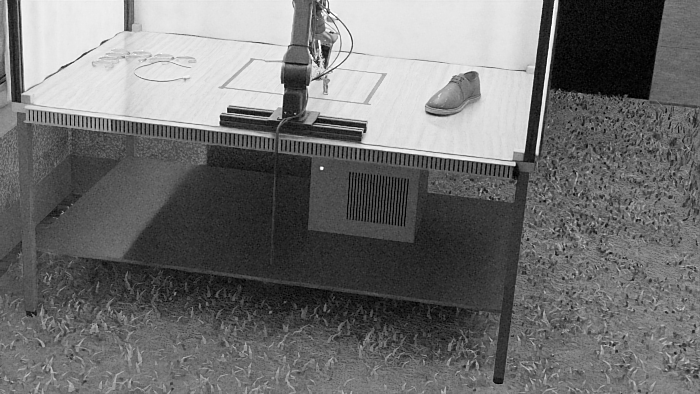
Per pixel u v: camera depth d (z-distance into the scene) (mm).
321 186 3903
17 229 4249
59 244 3734
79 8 3947
